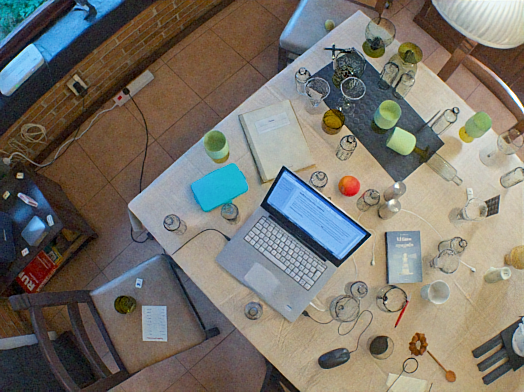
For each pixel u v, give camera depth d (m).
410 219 1.426
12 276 1.693
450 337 1.329
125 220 2.206
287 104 1.507
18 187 1.790
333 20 1.954
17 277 1.865
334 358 1.287
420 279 1.350
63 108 2.113
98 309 1.656
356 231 1.235
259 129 1.486
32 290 1.851
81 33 1.635
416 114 1.512
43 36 1.640
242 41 2.447
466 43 1.411
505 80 2.200
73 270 2.144
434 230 1.416
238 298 1.372
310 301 1.355
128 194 2.239
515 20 0.617
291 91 1.539
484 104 2.347
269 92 1.538
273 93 1.537
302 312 1.349
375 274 1.385
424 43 2.443
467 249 1.399
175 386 2.005
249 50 2.431
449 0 0.670
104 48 2.000
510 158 1.473
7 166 1.947
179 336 1.627
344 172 1.467
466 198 1.441
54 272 2.092
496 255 1.391
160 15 2.130
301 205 1.307
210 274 1.391
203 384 2.008
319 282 1.368
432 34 2.430
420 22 2.434
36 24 1.612
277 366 1.318
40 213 1.760
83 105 2.069
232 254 1.392
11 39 1.560
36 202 1.771
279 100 1.531
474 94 2.362
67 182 2.258
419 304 1.359
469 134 1.416
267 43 2.442
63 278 2.134
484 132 1.360
